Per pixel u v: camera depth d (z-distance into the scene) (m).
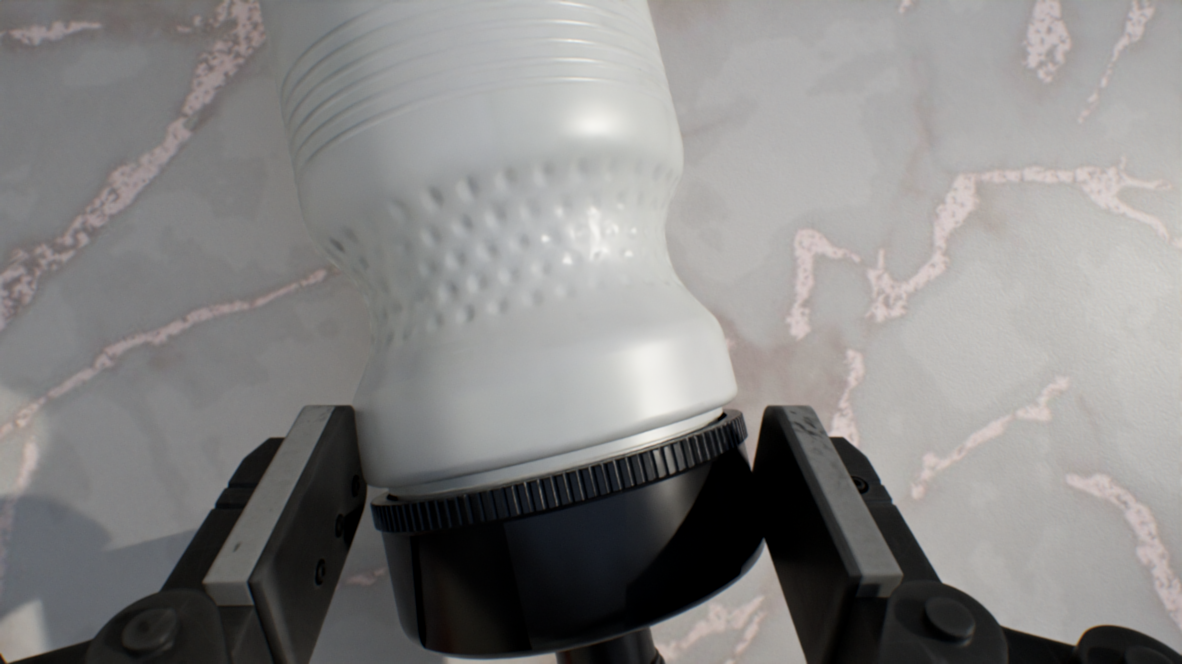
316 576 0.093
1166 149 0.180
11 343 0.160
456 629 0.098
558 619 0.092
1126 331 0.173
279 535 0.082
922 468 0.166
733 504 0.105
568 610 0.092
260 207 0.167
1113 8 0.185
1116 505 0.168
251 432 0.160
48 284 0.162
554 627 0.092
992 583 0.164
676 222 0.171
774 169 0.174
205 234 0.166
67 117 0.168
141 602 0.072
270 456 0.101
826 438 0.102
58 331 0.161
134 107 0.169
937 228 0.175
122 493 0.157
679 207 0.172
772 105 0.177
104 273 0.163
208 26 0.172
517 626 0.094
